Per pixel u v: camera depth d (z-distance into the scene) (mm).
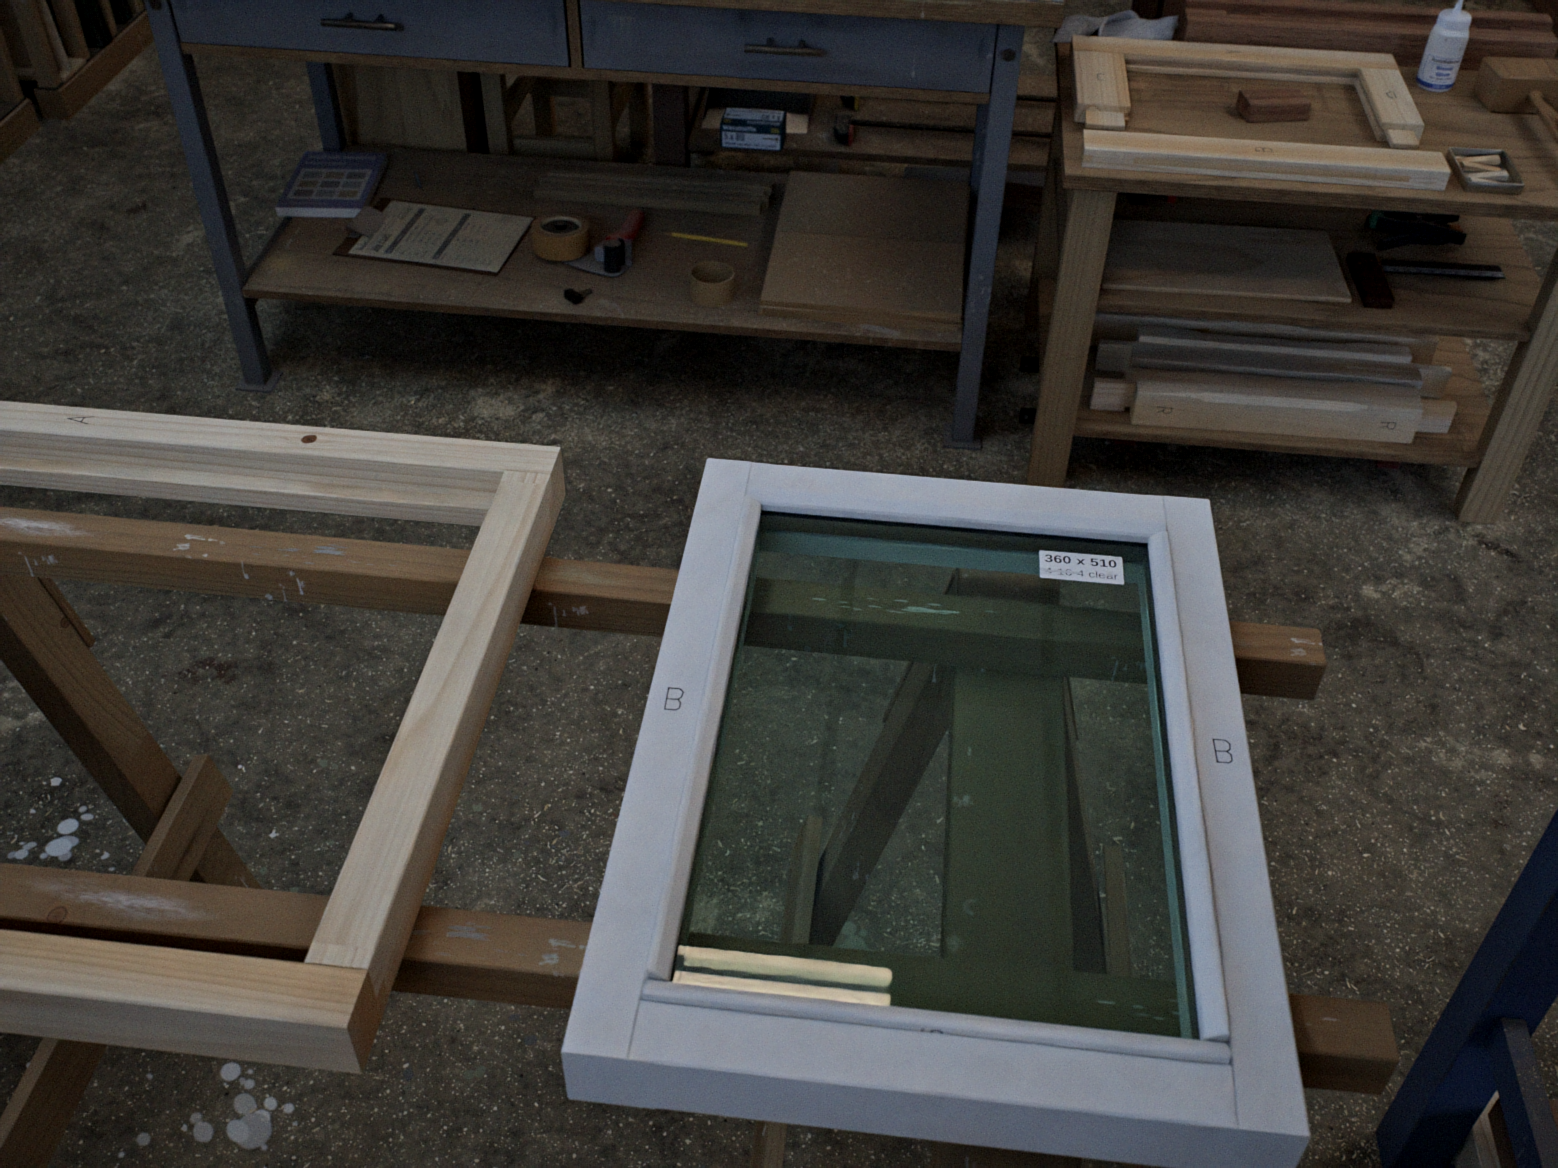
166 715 2267
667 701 1139
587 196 3009
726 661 1168
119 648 2371
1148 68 2558
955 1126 924
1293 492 2708
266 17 2409
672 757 1097
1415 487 2724
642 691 2318
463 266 2821
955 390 2931
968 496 1328
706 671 1163
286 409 2854
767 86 2390
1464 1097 1620
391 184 3065
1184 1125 893
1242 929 993
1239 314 2441
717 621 1205
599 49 2380
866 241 2850
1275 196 2268
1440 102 2492
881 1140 1778
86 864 2060
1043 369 2582
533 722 2267
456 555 1346
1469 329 2411
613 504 2655
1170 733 1123
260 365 2871
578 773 2193
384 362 2976
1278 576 2537
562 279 2799
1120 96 2417
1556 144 2382
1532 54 2558
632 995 949
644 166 3140
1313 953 1981
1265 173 2273
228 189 3496
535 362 2983
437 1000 1910
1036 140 3255
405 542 2571
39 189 3484
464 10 2363
